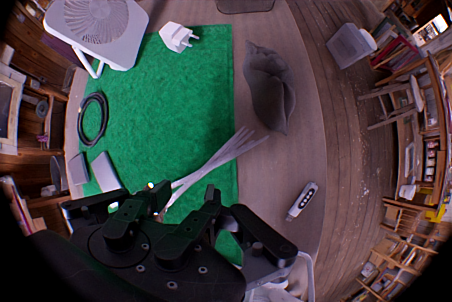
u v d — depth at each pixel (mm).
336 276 570
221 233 161
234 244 157
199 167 184
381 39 909
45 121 504
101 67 200
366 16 1556
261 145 200
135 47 206
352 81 1127
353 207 843
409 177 681
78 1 66
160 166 180
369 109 1077
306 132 208
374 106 1091
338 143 978
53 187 362
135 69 211
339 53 1061
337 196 873
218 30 236
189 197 173
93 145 169
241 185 186
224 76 216
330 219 820
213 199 90
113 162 172
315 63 1127
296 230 169
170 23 177
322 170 196
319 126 212
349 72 1149
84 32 102
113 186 154
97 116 186
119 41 167
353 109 1057
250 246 50
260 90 182
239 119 207
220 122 200
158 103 200
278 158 197
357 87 1118
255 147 199
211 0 264
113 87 200
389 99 1145
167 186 112
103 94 196
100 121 184
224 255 149
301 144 204
